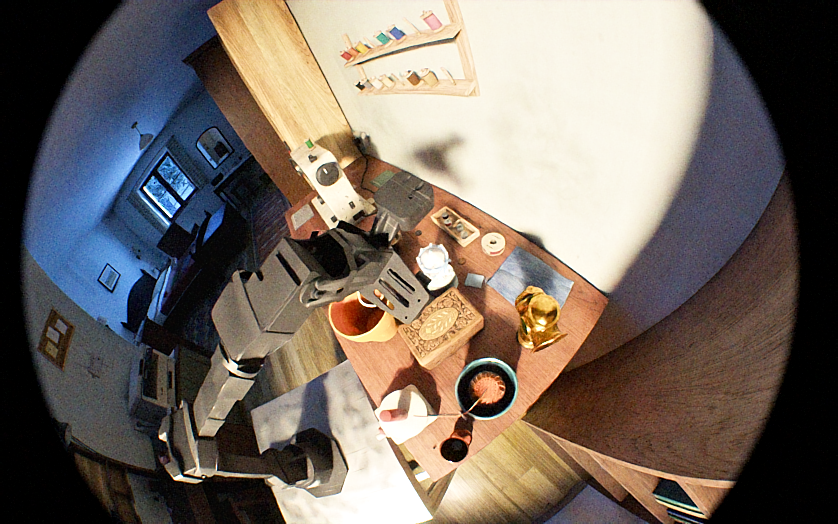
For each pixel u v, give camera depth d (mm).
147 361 671
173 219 2929
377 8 304
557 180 360
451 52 315
